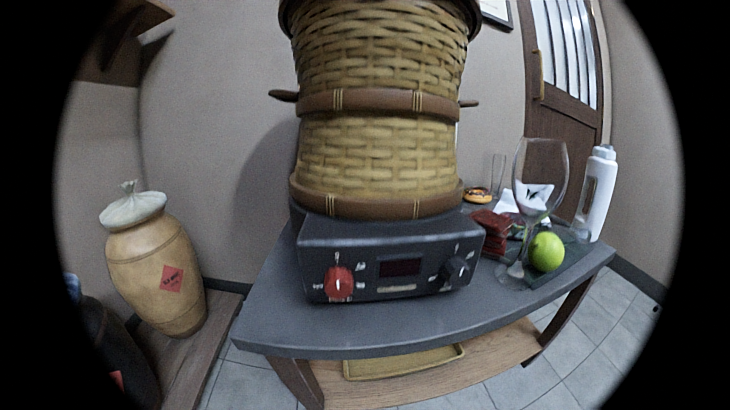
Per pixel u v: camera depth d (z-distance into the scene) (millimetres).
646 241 436
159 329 326
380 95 196
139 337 301
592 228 286
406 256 197
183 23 377
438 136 234
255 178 595
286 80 521
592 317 460
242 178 589
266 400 345
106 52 186
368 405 305
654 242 372
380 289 208
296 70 255
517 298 208
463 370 375
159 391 175
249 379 399
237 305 637
